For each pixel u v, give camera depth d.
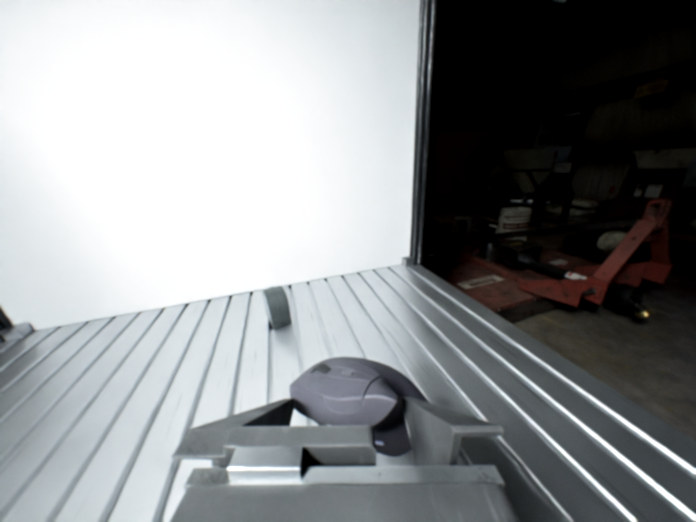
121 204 0.522
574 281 1.447
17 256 0.498
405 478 0.074
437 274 1.355
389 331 0.482
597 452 0.269
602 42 4.324
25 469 0.284
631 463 0.258
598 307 1.885
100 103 0.461
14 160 0.452
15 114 0.433
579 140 4.809
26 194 0.472
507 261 2.052
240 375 0.398
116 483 0.266
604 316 1.778
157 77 0.473
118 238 0.540
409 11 0.565
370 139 0.635
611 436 0.284
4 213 0.471
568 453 0.270
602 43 4.326
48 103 0.441
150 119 0.490
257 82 0.523
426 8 0.548
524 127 5.642
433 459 0.110
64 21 0.415
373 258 0.759
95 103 0.459
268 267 0.666
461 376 0.373
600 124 4.519
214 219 0.586
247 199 0.594
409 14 0.567
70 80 0.440
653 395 1.189
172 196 0.545
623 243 1.336
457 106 7.701
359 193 0.675
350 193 0.667
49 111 0.444
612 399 0.326
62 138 0.461
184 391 0.374
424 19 0.557
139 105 0.478
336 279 0.717
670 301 1.908
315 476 0.075
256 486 0.072
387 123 0.635
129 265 0.564
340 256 0.722
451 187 5.744
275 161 0.585
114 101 0.466
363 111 0.607
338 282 0.698
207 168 0.547
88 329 0.544
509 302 1.636
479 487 0.071
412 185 0.712
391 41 0.575
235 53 0.496
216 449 0.083
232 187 0.575
